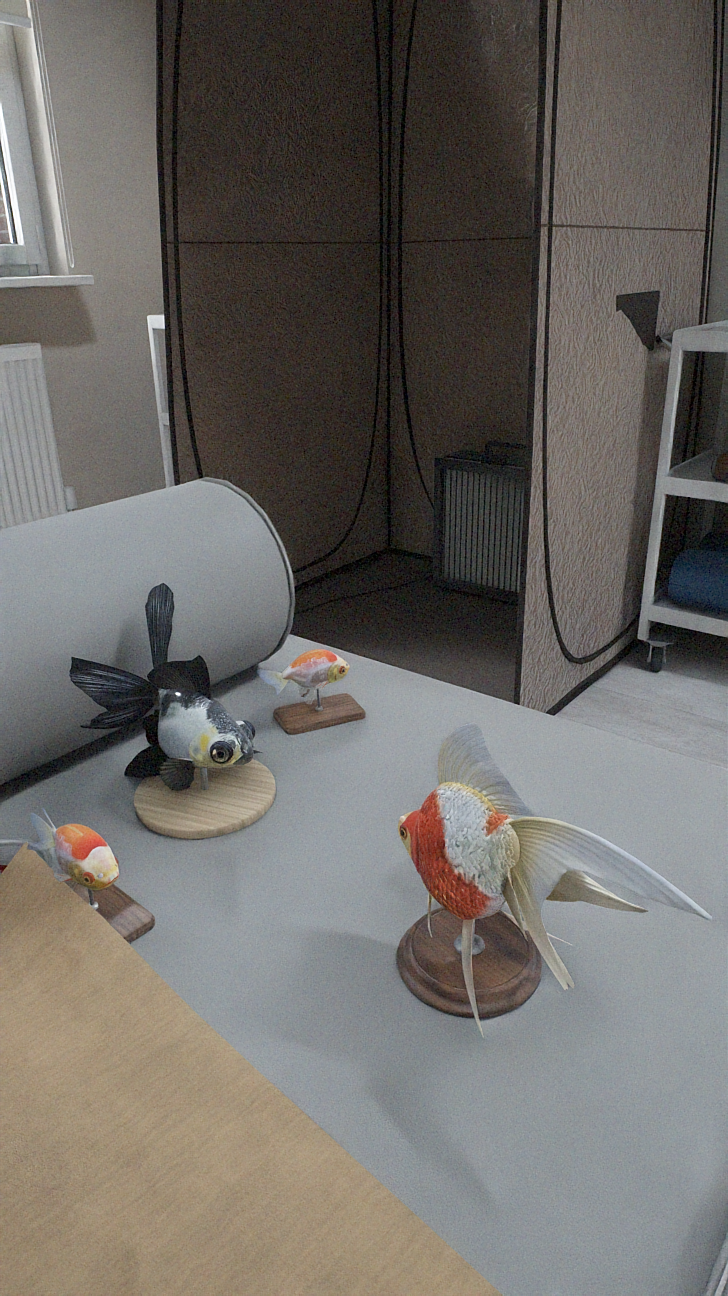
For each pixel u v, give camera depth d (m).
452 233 2.586
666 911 0.427
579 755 0.562
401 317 2.796
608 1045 0.355
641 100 1.737
